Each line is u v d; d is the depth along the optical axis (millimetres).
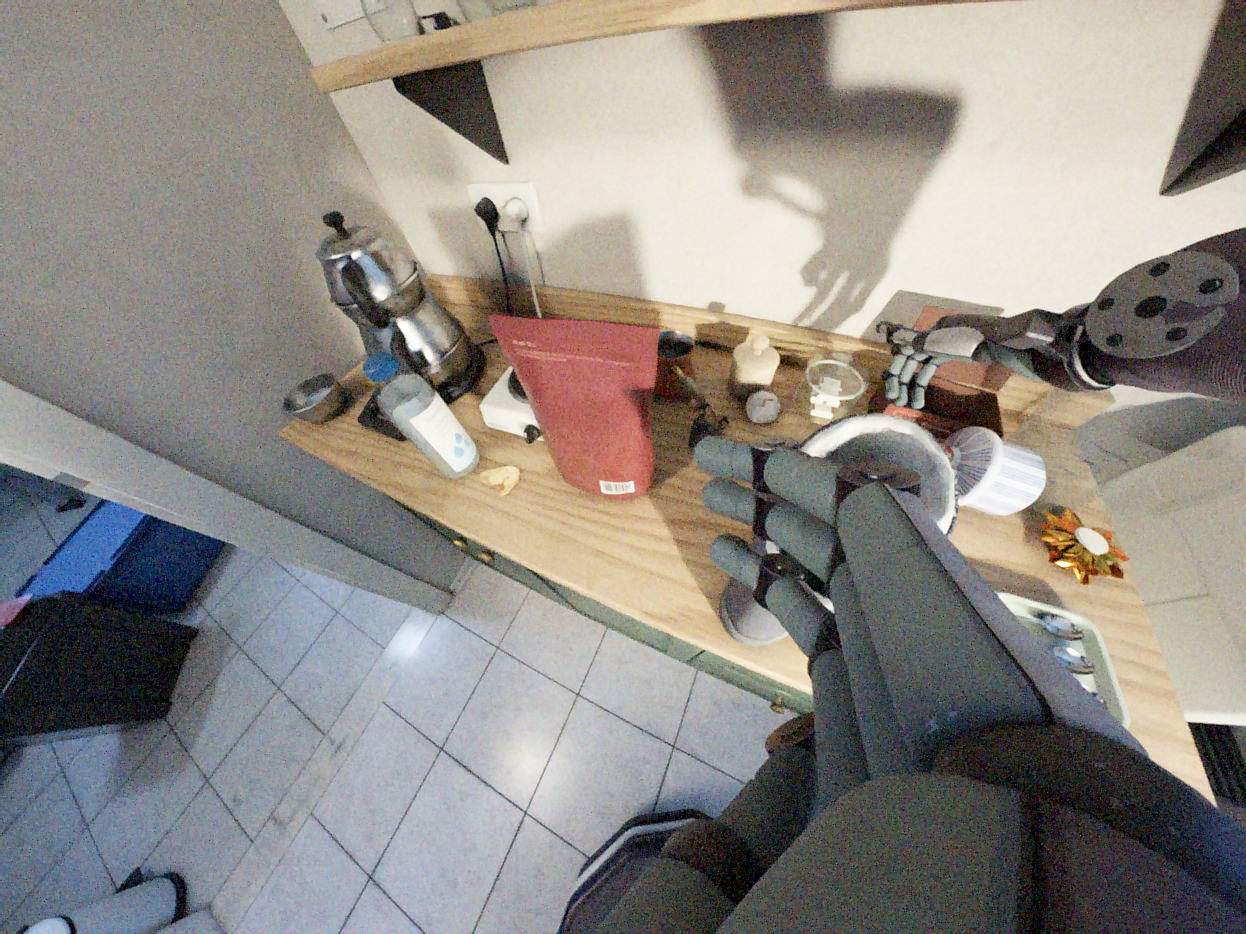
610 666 1072
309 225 564
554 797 884
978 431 348
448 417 423
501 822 860
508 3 355
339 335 668
